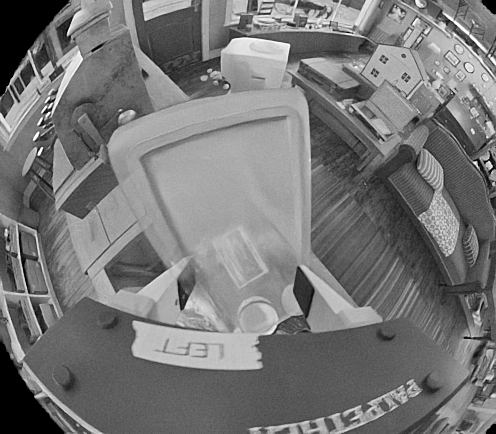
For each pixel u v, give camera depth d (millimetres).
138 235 435
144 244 571
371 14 2301
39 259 768
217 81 1794
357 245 1557
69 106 167
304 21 1905
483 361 1327
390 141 1463
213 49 1897
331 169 1738
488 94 1538
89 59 127
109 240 407
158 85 596
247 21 1538
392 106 1356
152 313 52
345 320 61
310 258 503
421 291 1565
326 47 2629
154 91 582
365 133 1407
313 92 1554
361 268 1503
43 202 996
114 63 190
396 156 1304
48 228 968
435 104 1901
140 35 972
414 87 1116
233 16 2924
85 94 186
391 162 1383
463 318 1596
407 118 1310
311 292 95
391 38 2763
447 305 1591
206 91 1783
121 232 420
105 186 407
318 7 3020
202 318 407
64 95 134
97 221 408
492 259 1168
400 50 937
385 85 1281
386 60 1127
